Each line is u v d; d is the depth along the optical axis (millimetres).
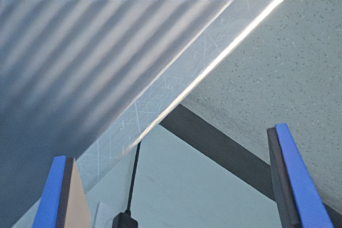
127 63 419
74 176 161
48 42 413
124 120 449
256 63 1375
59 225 144
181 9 396
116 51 414
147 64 418
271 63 1373
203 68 424
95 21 404
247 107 1436
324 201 1572
